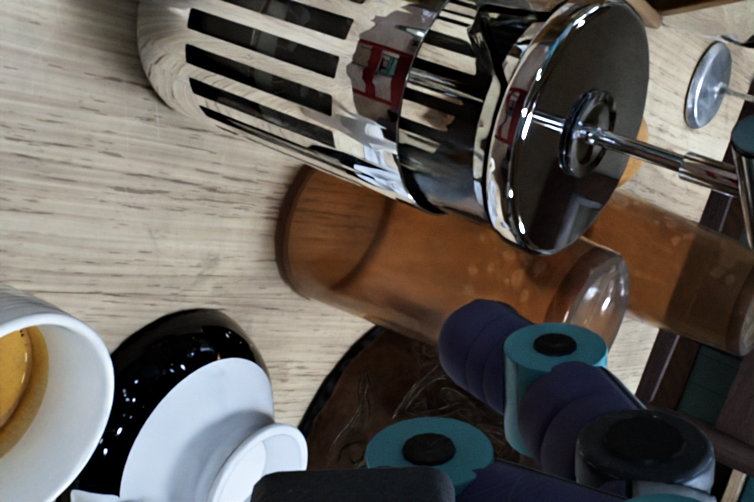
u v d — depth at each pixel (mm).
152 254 404
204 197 415
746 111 1173
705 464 137
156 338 410
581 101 300
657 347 1214
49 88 343
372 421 513
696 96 765
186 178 404
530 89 279
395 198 329
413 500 75
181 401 402
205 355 415
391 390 519
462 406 516
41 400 329
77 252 375
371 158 315
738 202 3220
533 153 288
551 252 318
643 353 883
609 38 300
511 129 281
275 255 461
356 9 311
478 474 123
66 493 402
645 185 764
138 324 410
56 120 349
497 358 170
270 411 433
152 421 397
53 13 335
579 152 305
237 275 446
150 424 397
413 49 298
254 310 463
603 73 304
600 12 291
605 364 165
